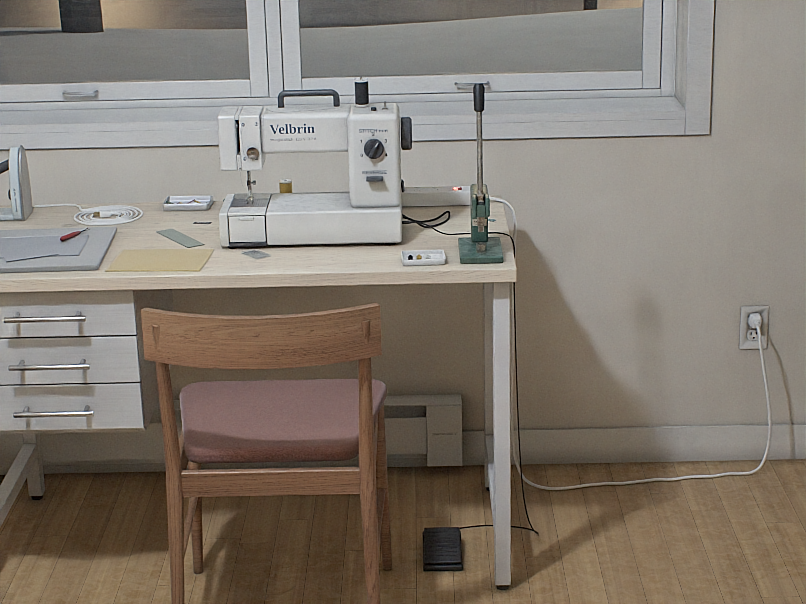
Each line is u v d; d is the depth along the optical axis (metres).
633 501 4.077
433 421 4.203
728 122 4.028
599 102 4.126
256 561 3.819
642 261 4.139
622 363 4.224
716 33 3.961
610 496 4.107
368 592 3.321
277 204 3.602
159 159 4.063
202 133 4.034
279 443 3.310
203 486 3.283
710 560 3.772
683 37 4.021
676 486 4.154
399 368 4.231
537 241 4.124
